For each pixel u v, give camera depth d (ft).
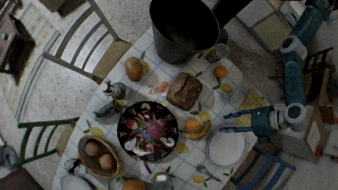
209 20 1.422
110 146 1.943
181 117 2.307
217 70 2.227
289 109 1.102
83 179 1.850
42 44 3.002
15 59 2.185
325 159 3.618
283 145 5.211
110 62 2.793
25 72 2.824
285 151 5.722
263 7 3.587
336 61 3.683
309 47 4.492
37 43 2.881
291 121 1.045
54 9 2.479
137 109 2.051
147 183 2.239
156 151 2.187
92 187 1.965
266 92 5.714
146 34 2.041
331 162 3.297
